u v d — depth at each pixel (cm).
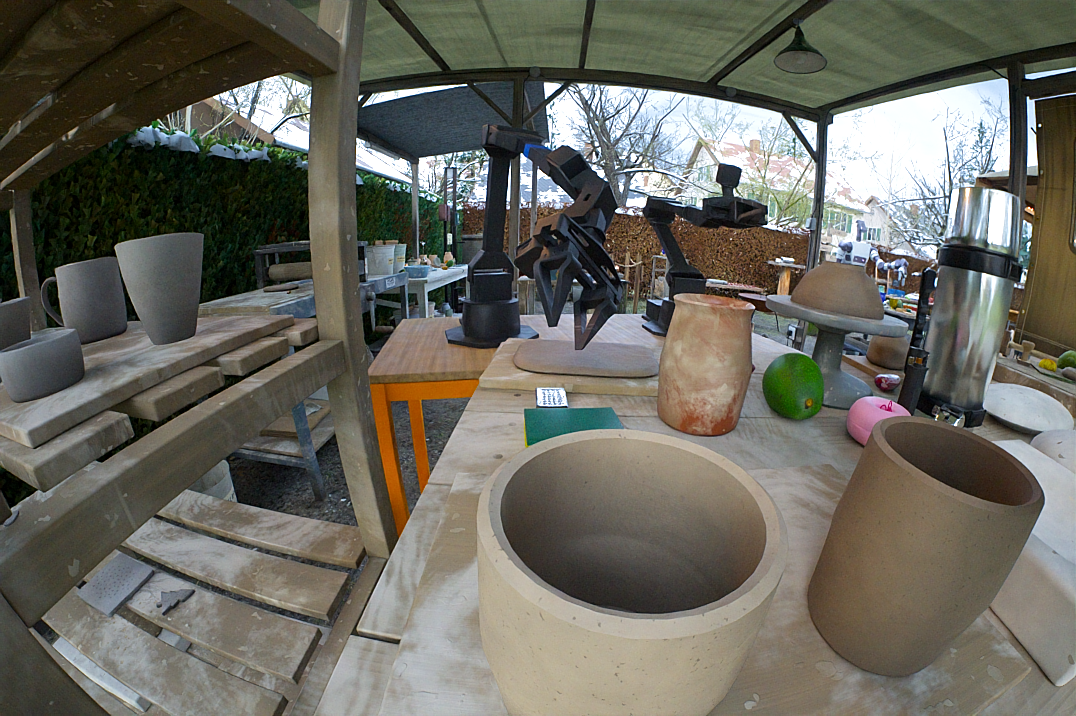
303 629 33.7
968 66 84.1
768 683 11.3
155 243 21.8
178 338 26.4
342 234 35.3
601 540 14.2
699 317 31.6
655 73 205.0
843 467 28.3
